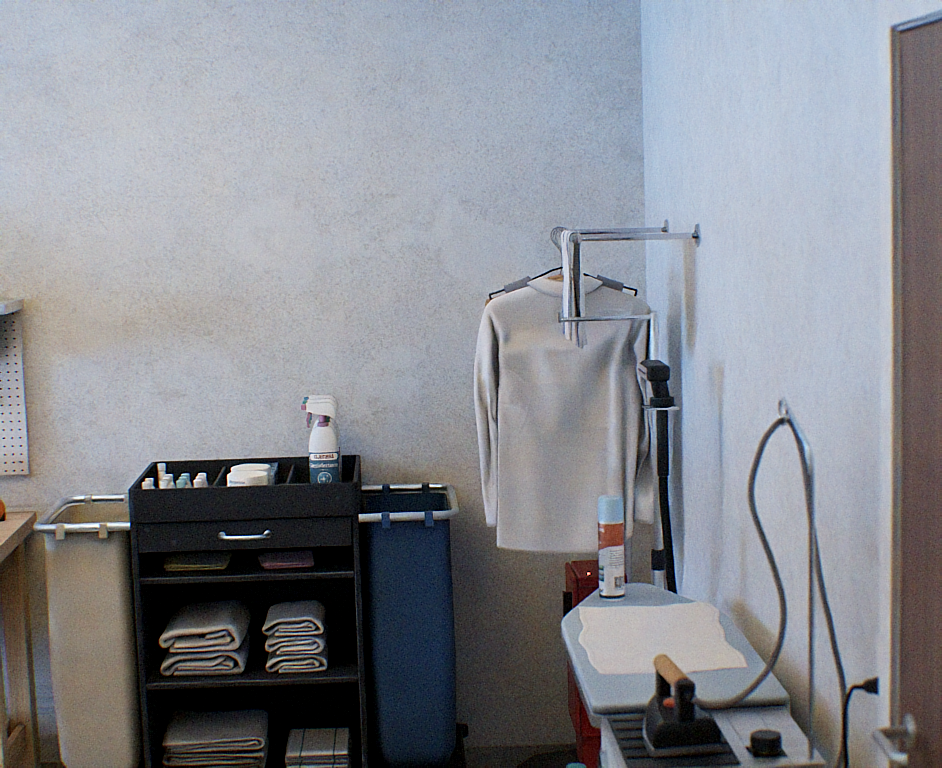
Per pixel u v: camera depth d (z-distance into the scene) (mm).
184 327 5197
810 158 3120
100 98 5106
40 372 5192
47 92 5096
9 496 5231
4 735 4834
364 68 5133
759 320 3619
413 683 4844
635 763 2830
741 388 3836
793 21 3206
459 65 5145
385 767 4929
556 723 5396
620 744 2928
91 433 5221
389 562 4803
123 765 4845
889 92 2548
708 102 4108
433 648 4834
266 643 4863
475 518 5307
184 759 4881
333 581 5247
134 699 4826
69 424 5215
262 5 5097
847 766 2751
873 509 2778
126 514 5168
